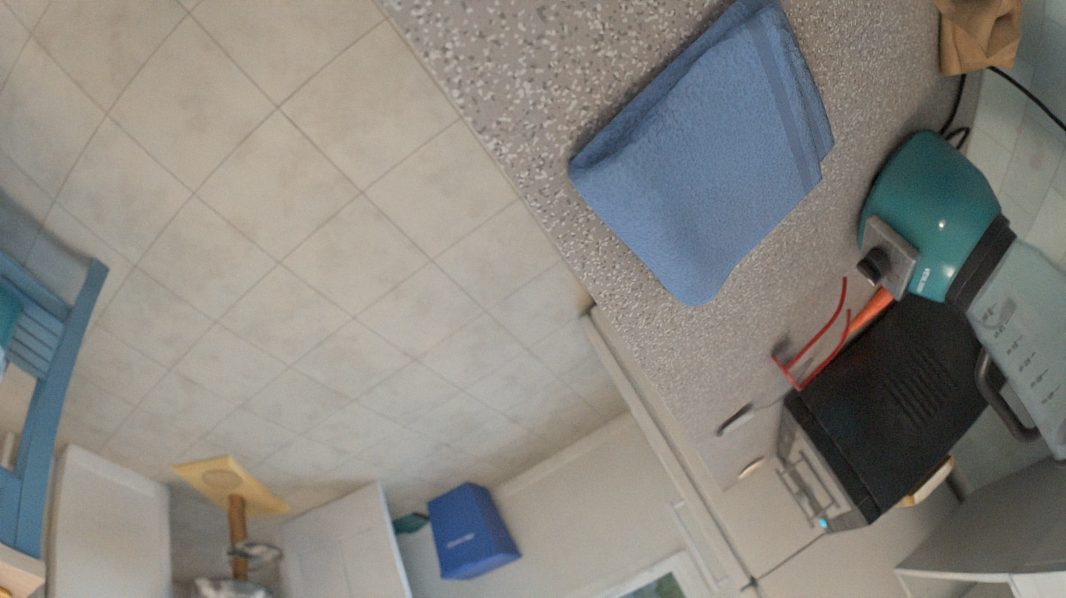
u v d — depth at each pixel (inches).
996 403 11.64
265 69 34.64
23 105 23.43
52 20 20.93
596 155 9.15
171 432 57.76
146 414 53.46
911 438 21.14
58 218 31.98
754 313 17.21
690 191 9.96
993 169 16.28
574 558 90.22
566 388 87.24
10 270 24.89
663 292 13.66
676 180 9.44
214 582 47.21
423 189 49.24
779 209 11.58
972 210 11.01
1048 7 7.28
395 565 73.34
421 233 52.85
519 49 7.44
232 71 33.35
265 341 54.11
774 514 42.71
